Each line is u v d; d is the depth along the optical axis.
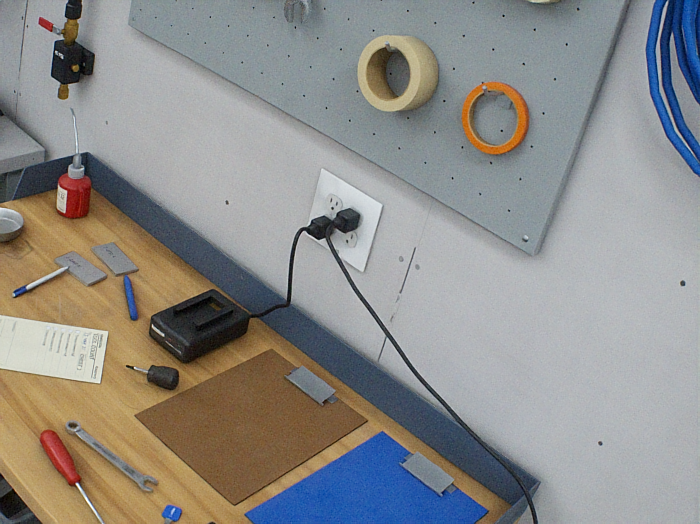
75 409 1.284
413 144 1.282
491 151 1.171
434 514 1.270
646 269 1.105
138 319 1.520
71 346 1.406
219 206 1.640
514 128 1.162
